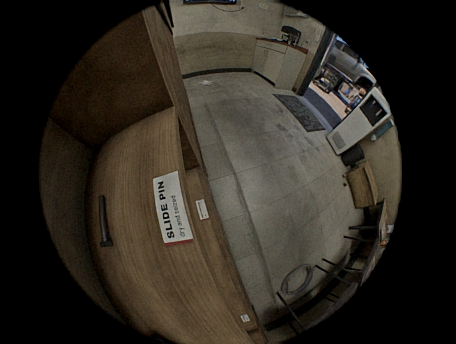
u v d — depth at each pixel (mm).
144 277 56
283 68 931
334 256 421
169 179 94
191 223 82
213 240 292
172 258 69
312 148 845
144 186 93
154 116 133
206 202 337
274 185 716
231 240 590
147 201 88
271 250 549
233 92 1170
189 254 71
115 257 59
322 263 427
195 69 1340
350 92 2708
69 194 51
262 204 671
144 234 75
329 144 882
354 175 584
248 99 1104
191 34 655
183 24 439
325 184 701
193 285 59
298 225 598
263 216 641
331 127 1018
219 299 52
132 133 123
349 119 484
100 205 74
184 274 63
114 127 116
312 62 608
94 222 72
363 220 469
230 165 775
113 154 110
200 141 858
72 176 63
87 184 92
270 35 701
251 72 1596
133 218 80
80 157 83
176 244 73
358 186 530
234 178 740
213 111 1004
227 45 969
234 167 770
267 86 1311
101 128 99
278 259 516
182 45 811
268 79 1368
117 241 68
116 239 69
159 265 65
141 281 53
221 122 938
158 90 104
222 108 1023
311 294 294
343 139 656
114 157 108
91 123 77
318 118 1067
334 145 814
